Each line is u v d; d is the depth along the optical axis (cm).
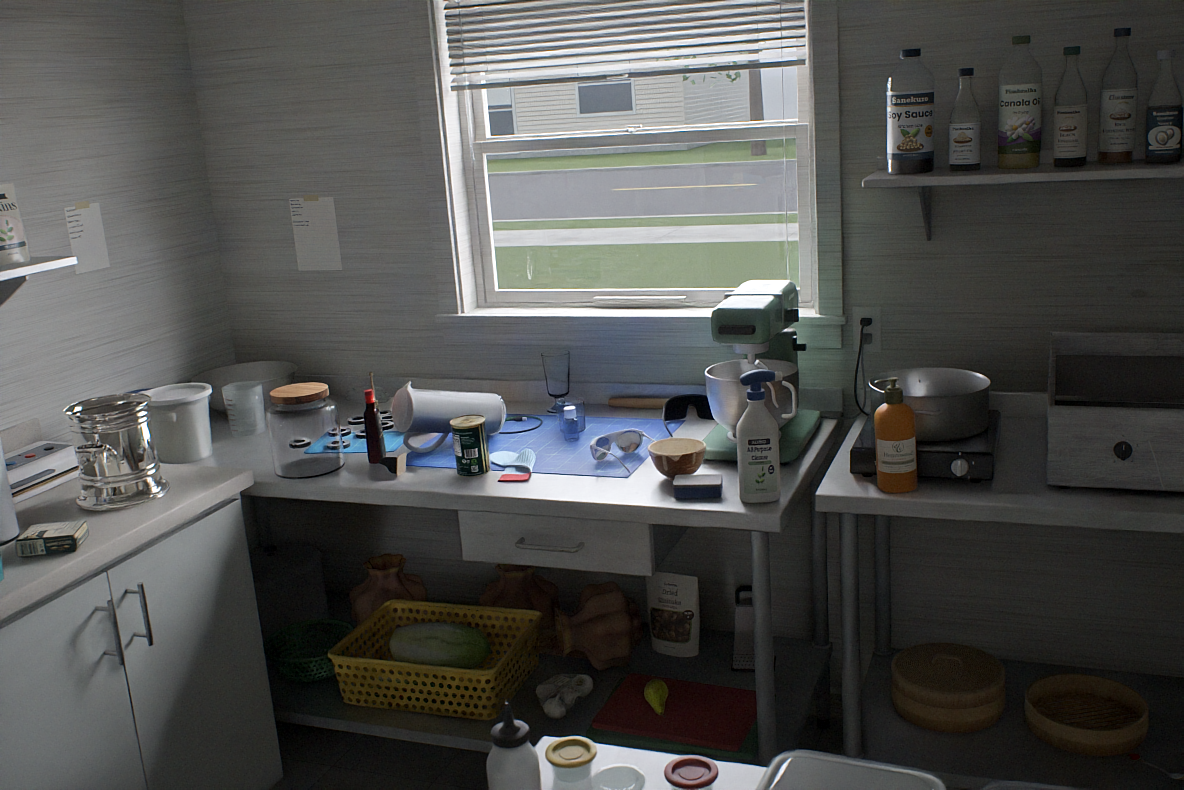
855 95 279.9
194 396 291.3
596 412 314.9
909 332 289.8
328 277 345.3
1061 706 272.4
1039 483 239.8
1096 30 258.5
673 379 315.2
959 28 268.1
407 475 273.9
